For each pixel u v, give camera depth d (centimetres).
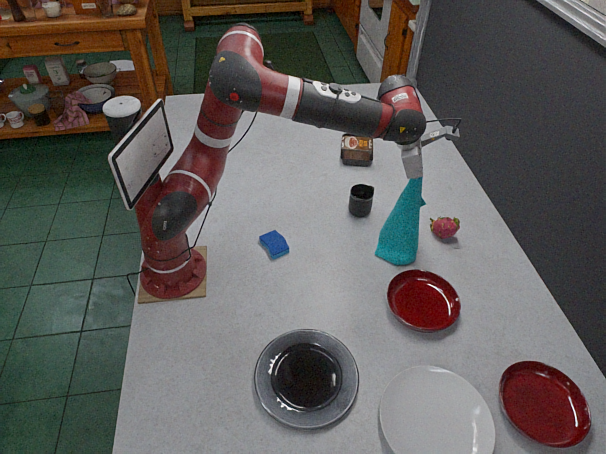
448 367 119.5
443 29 192.6
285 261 145.5
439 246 150.7
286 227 156.6
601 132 111.5
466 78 176.9
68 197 271.9
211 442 105.4
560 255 131.1
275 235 150.1
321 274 141.8
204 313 131.1
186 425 108.2
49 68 317.5
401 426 107.4
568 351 123.0
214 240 151.9
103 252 240.5
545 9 127.6
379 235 150.5
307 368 118.0
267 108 90.2
